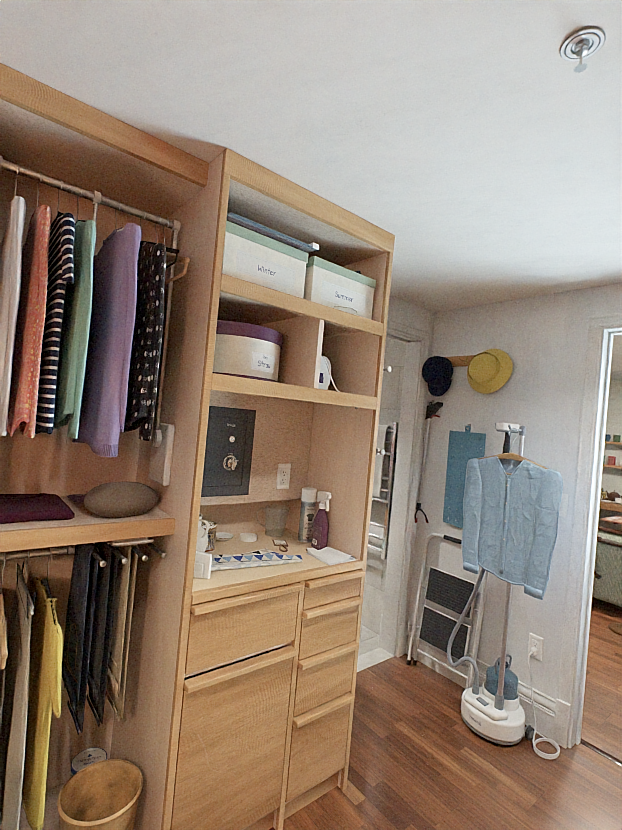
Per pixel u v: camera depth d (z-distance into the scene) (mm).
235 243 1371
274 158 1319
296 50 924
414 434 2798
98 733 1636
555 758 2011
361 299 1735
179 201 1491
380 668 2625
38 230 1043
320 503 1861
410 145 1202
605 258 1817
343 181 1412
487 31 842
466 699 2176
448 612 2634
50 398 1080
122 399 1190
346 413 1881
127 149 1216
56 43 962
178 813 1286
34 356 1045
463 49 886
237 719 1401
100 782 1384
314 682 1606
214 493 1742
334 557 1734
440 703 2340
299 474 2017
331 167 1340
